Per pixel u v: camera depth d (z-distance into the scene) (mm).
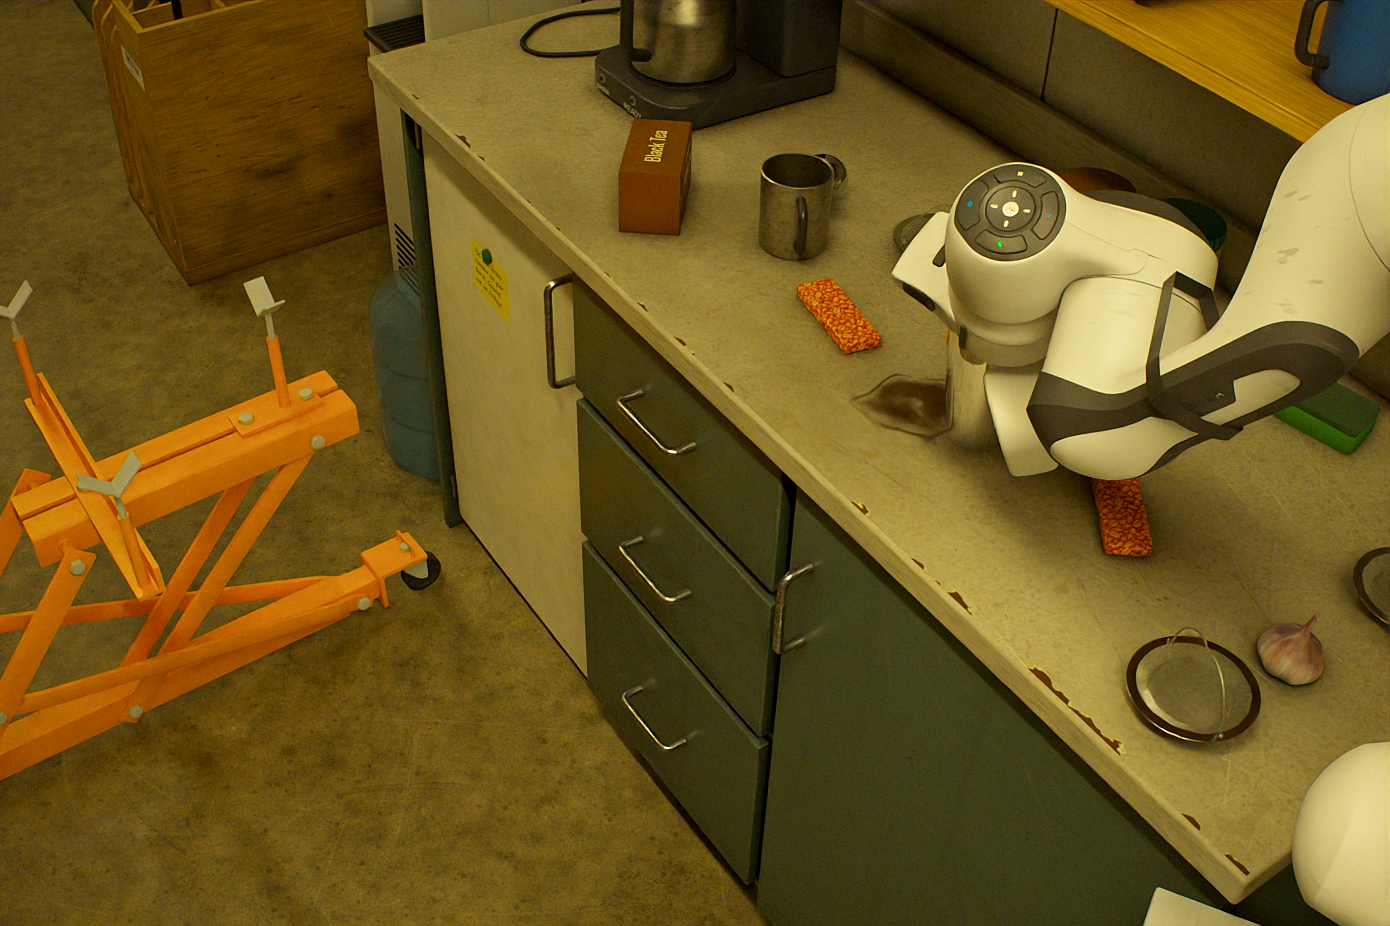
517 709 2326
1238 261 1609
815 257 1659
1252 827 1081
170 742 2243
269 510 2160
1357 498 1374
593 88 1964
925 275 1057
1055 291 943
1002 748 1304
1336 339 740
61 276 3222
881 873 1600
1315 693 1185
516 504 2314
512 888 2073
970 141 1883
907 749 1453
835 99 1959
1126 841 1189
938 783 1424
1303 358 751
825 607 1495
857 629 1455
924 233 1073
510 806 2183
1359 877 704
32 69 4041
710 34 1836
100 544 2572
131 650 2230
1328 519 1350
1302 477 1396
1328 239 712
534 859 2113
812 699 1594
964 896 1458
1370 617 1253
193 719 2281
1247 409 814
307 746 2252
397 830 2141
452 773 2225
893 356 1522
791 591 1546
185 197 3062
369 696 2334
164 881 2049
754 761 1788
